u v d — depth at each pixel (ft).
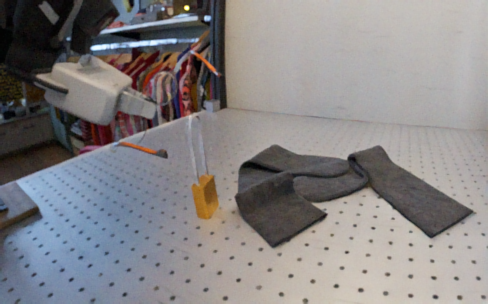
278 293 0.656
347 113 2.663
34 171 3.817
